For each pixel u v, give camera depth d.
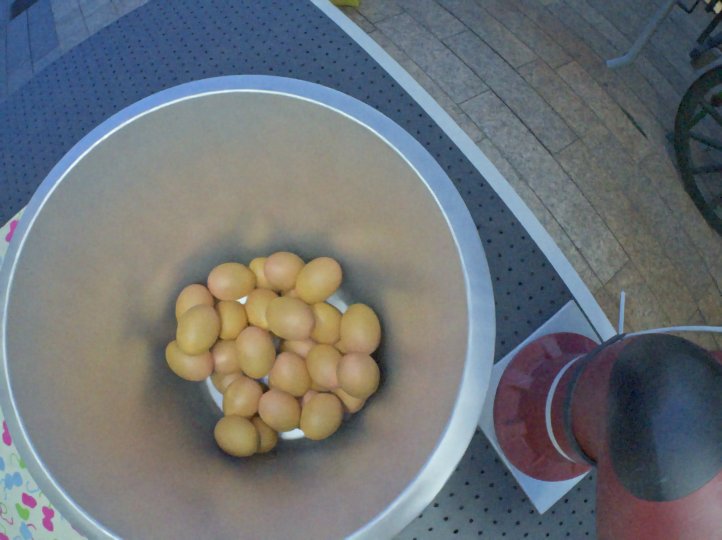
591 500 0.476
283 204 0.390
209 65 0.665
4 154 0.623
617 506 0.182
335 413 0.423
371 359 0.410
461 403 0.198
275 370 0.436
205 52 0.678
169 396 0.413
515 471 0.481
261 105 0.260
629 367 0.234
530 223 0.591
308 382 0.447
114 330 0.339
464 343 0.211
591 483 0.484
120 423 0.295
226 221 0.410
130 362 0.359
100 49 0.691
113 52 0.686
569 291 0.560
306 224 0.420
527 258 0.573
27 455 0.180
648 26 1.114
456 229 0.223
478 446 0.503
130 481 0.240
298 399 0.460
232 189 0.361
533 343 0.517
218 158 0.315
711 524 0.128
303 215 0.403
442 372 0.238
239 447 0.381
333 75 0.656
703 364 0.189
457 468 0.503
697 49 1.124
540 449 0.454
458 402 0.198
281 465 0.403
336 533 0.190
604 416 0.243
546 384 0.446
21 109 0.654
